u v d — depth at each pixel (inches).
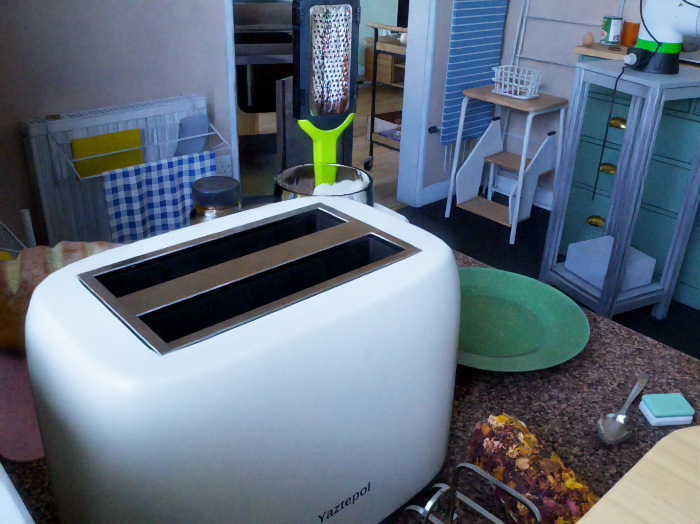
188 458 12.18
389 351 15.02
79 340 12.56
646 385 24.13
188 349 12.40
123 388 11.57
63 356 12.59
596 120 103.75
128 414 11.60
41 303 13.78
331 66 33.64
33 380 14.21
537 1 124.14
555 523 16.01
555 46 124.13
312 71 33.25
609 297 88.18
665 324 96.38
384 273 15.38
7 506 8.19
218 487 12.83
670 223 99.52
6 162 78.17
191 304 14.19
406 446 16.96
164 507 12.43
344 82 34.52
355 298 14.32
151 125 84.76
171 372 11.77
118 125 81.77
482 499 19.05
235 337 12.82
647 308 100.42
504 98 112.82
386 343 14.86
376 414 15.49
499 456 17.68
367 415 15.26
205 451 12.33
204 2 87.81
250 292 15.22
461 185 124.64
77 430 12.44
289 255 15.98
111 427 11.72
